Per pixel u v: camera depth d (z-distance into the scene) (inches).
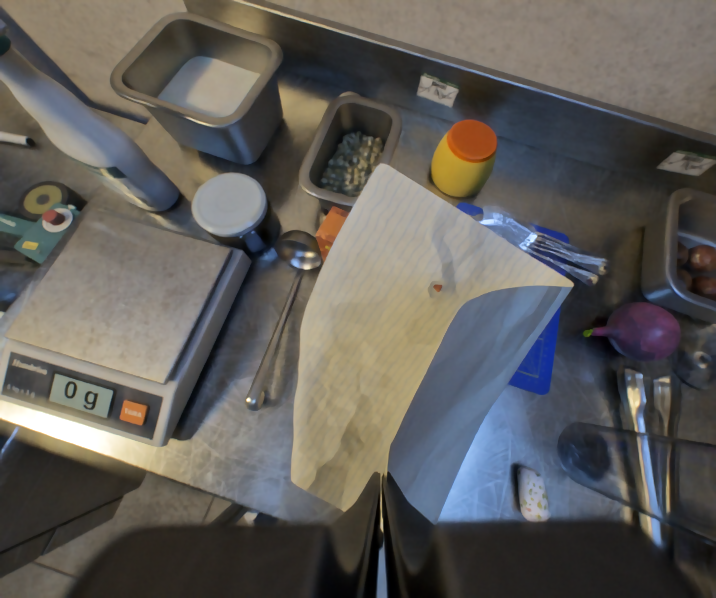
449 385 5.86
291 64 19.91
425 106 19.72
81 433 13.26
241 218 14.07
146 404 12.47
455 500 13.48
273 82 16.50
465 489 13.64
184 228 16.53
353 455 13.08
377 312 12.41
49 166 24.06
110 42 24.25
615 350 16.13
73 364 12.52
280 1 17.56
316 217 17.30
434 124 20.02
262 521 32.50
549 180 19.27
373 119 17.45
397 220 10.80
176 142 18.18
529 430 14.60
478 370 7.13
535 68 16.69
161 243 13.88
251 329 15.13
